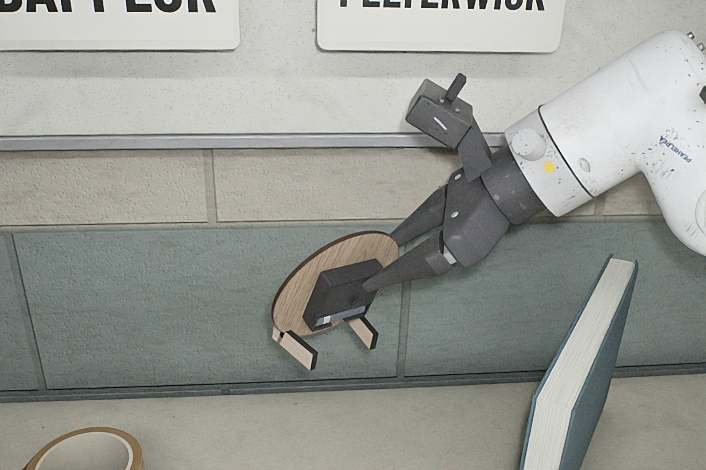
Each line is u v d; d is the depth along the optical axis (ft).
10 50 1.806
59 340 2.299
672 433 2.276
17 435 2.188
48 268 2.175
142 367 2.380
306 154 2.089
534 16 1.741
